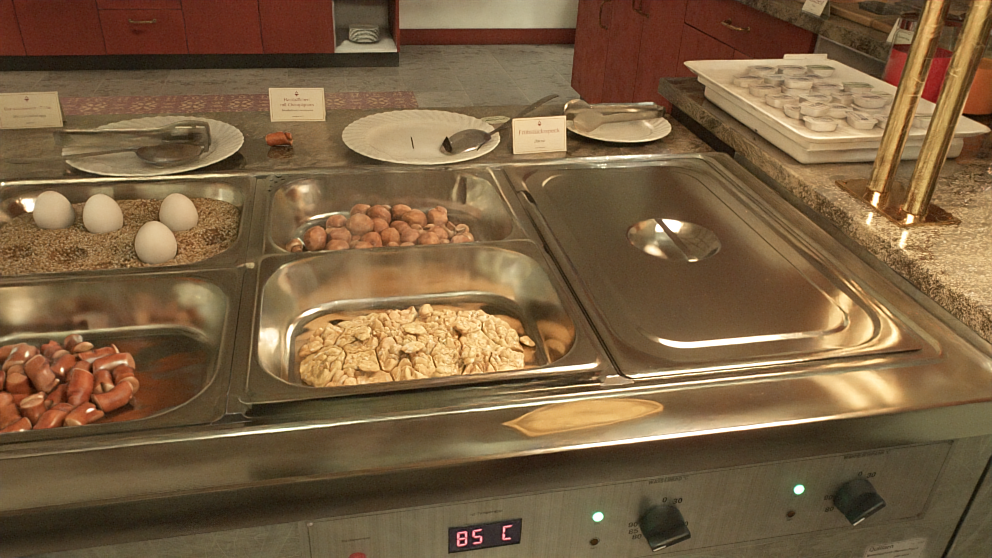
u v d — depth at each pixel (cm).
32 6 422.3
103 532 56.7
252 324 73.7
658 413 67.2
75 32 433.0
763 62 138.7
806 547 78.3
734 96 120.3
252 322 74.0
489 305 89.9
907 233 91.9
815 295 85.8
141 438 61.3
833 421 67.4
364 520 63.4
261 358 70.3
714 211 104.3
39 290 81.3
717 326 79.4
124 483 57.5
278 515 59.4
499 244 90.1
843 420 67.6
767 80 127.8
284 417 64.8
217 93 422.2
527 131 122.2
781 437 66.9
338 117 134.4
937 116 90.0
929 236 91.5
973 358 76.7
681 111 140.8
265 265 83.4
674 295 84.5
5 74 435.7
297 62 471.8
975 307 78.4
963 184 106.5
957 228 93.8
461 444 62.7
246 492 57.6
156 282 83.6
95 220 95.4
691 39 285.2
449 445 62.6
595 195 107.3
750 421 66.8
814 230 100.9
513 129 121.5
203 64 461.1
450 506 64.7
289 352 80.0
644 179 113.1
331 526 63.0
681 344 76.5
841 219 98.0
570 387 70.1
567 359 70.7
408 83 454.5
